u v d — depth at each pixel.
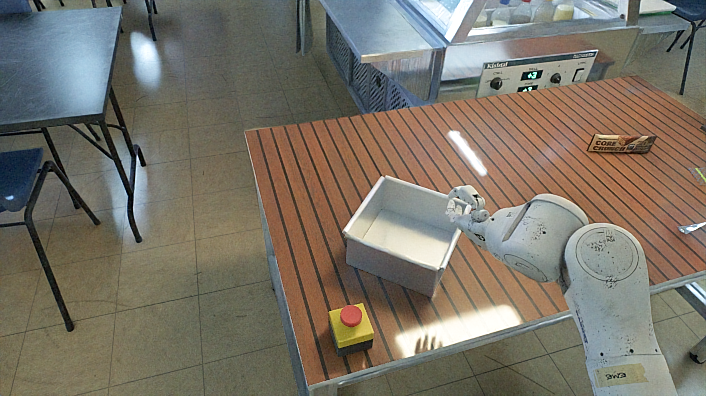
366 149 1.343
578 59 1.699
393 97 2.237
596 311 0.518
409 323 0.920
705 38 3.935
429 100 1.696
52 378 1.549
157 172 2.355
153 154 2.463
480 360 1.659
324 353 0.865
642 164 1.343
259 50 3.430
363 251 0.971
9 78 1.544
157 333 1.688
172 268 1.909
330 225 1.111
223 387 1.550
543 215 0.582
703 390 1.609
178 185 2.289
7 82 1.524
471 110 1.526
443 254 1.053
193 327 1.711
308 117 2.788
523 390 1.583
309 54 3.414
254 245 2.019
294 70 3.221
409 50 1.509
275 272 1.634
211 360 1.619
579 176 1.289
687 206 1.214
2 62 1.623
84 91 1.502
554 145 1.396
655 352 0.495
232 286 1.854
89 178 2.301
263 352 1.649
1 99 1.447
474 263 1.041
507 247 0.587
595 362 0.513
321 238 1.079
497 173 1.285
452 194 0.760
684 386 1.617
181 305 1.779
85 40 1.777
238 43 3.503
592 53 1.700
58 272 1.871
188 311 1.761
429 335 0.902
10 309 1.737
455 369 1.630
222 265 1.931
